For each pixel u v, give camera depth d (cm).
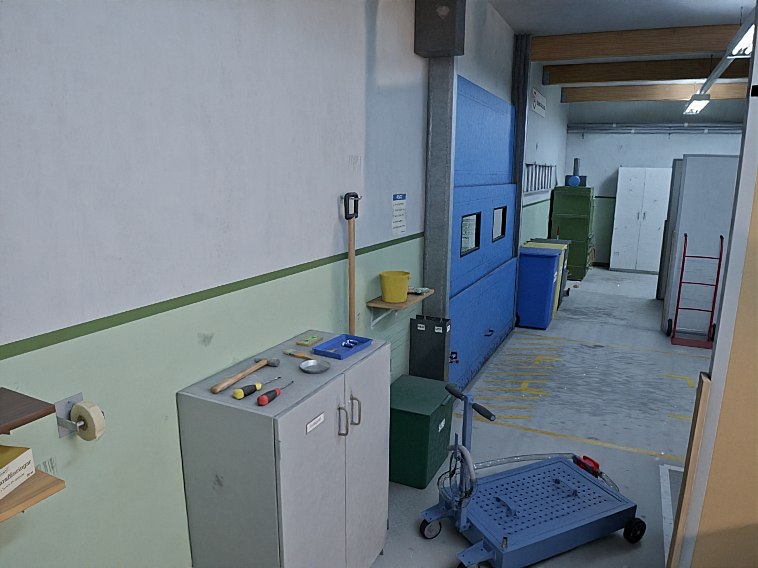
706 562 167.2
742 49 415.6
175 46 155.8
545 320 601.0
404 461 298.9
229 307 190.5
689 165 563.7
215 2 168.1
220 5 170.3
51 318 129.9
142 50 145.5
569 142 1015.4
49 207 126.5
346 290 269.3
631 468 320.0
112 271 144.8
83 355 139.0
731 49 406.3
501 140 512.9
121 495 154.4
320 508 182.2
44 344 128.8
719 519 163.2
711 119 906.2
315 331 237.2
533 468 287.2
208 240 177.5
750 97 139.5
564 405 409.4
